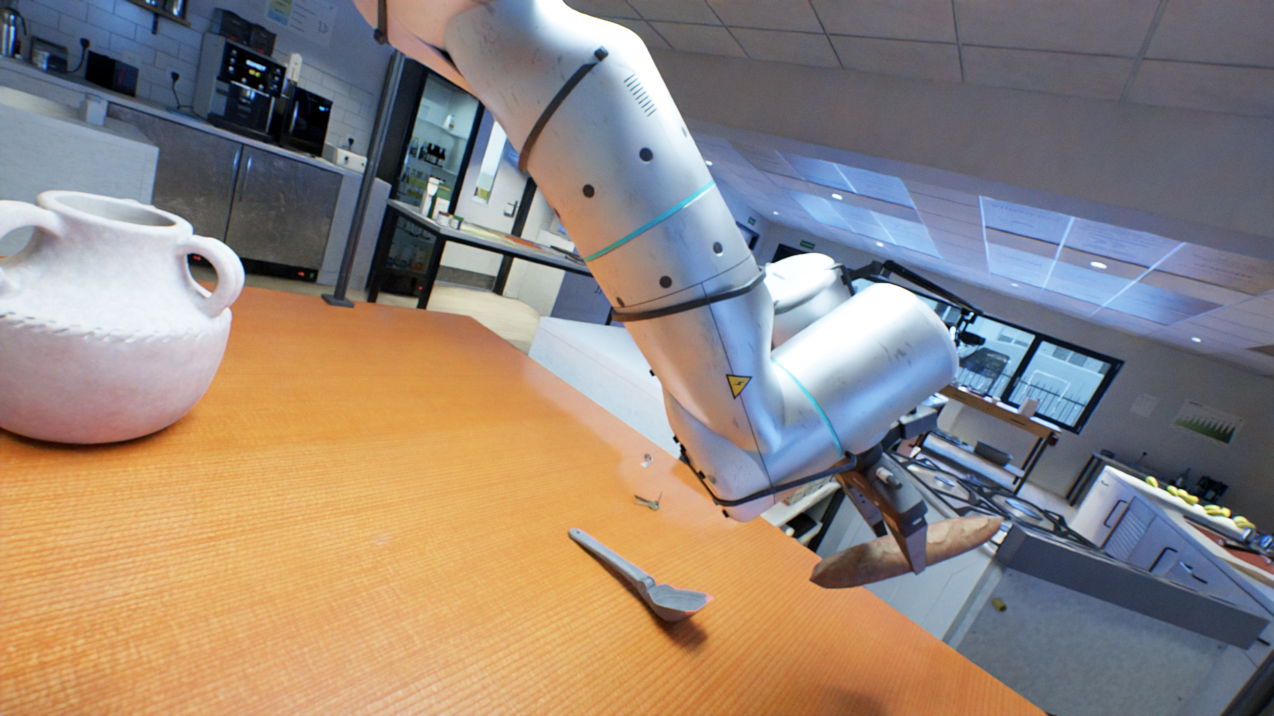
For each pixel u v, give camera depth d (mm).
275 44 3632
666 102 306
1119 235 3686
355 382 948
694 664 604
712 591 753
